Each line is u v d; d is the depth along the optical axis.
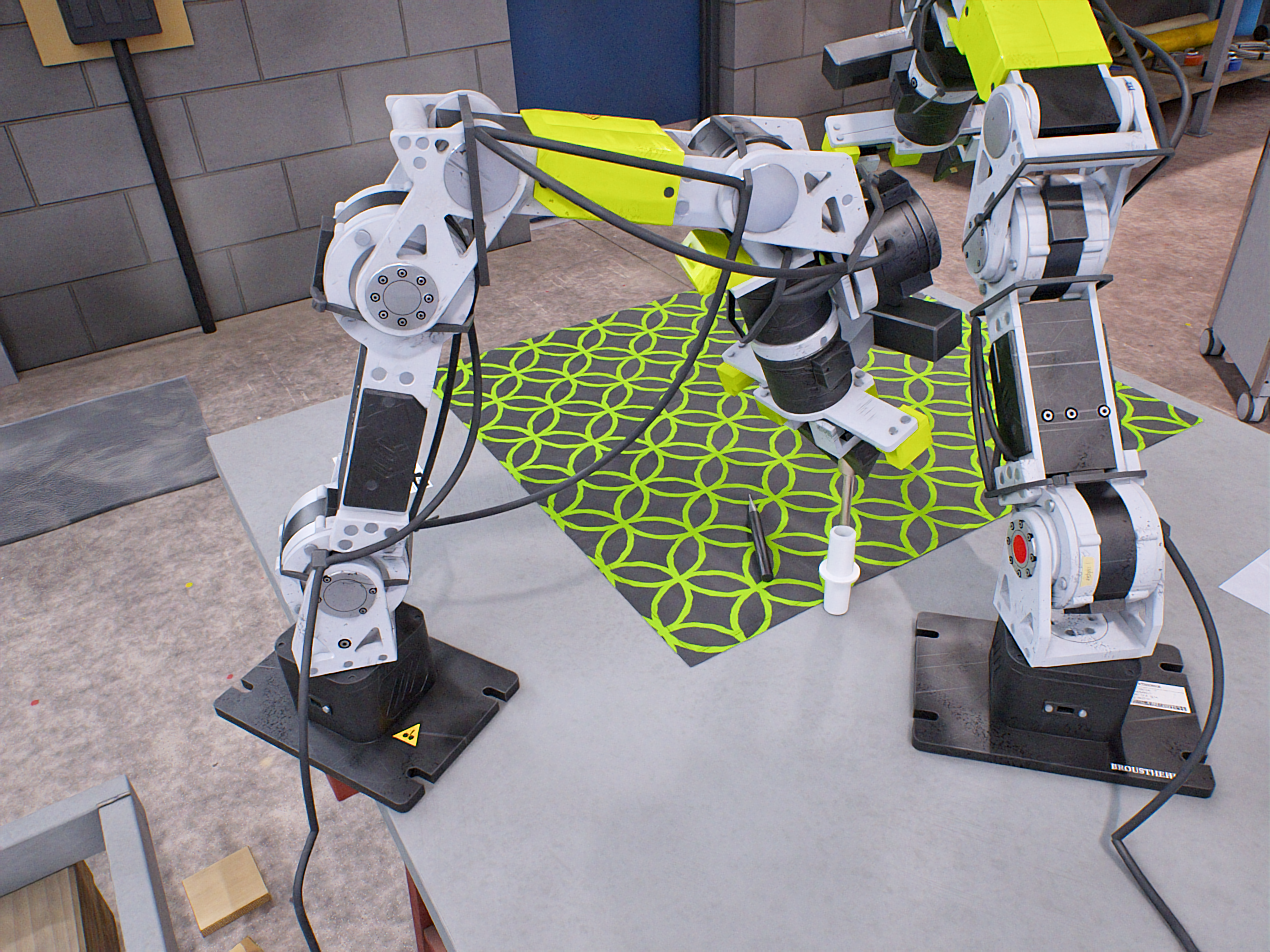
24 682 1.839
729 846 0.595
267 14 2.788
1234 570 0.778
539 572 0.814
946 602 0.763
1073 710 0.625
